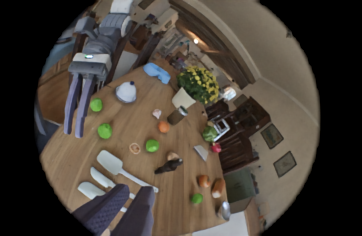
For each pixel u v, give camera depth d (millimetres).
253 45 1949
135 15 1778
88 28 63
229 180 1811
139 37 2816
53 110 552
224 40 2524
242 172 1697
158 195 327
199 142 822
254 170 1835
